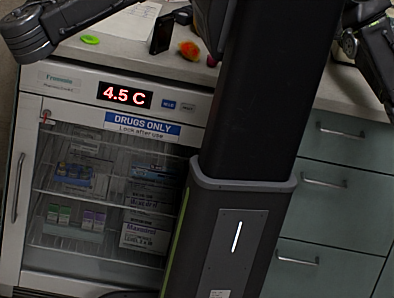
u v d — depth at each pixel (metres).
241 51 1.543
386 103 1.807
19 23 1.529
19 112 2.133
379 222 2.311
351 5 1.749
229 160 1.666
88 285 2.416
